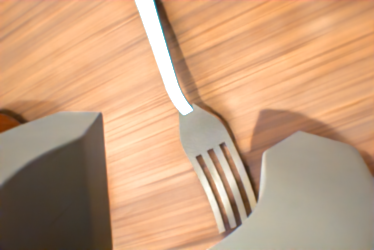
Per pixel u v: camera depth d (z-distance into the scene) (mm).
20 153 108
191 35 240
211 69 235
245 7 225
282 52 217
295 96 215
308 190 98
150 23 241
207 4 235
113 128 265
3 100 309
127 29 258
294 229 85
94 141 136
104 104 268
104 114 268
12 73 304
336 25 205
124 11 259
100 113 144
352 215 90
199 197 241
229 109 231
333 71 207
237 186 229
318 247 80
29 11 294
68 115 140
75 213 125
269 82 221
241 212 227
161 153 251
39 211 111
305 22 212
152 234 256
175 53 244
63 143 115
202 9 236
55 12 283
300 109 215
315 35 210
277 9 218
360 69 201
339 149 125
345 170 111
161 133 250
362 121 202
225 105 232
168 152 249
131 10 257
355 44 201
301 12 212
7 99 307
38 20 291
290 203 92
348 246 81
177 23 243
